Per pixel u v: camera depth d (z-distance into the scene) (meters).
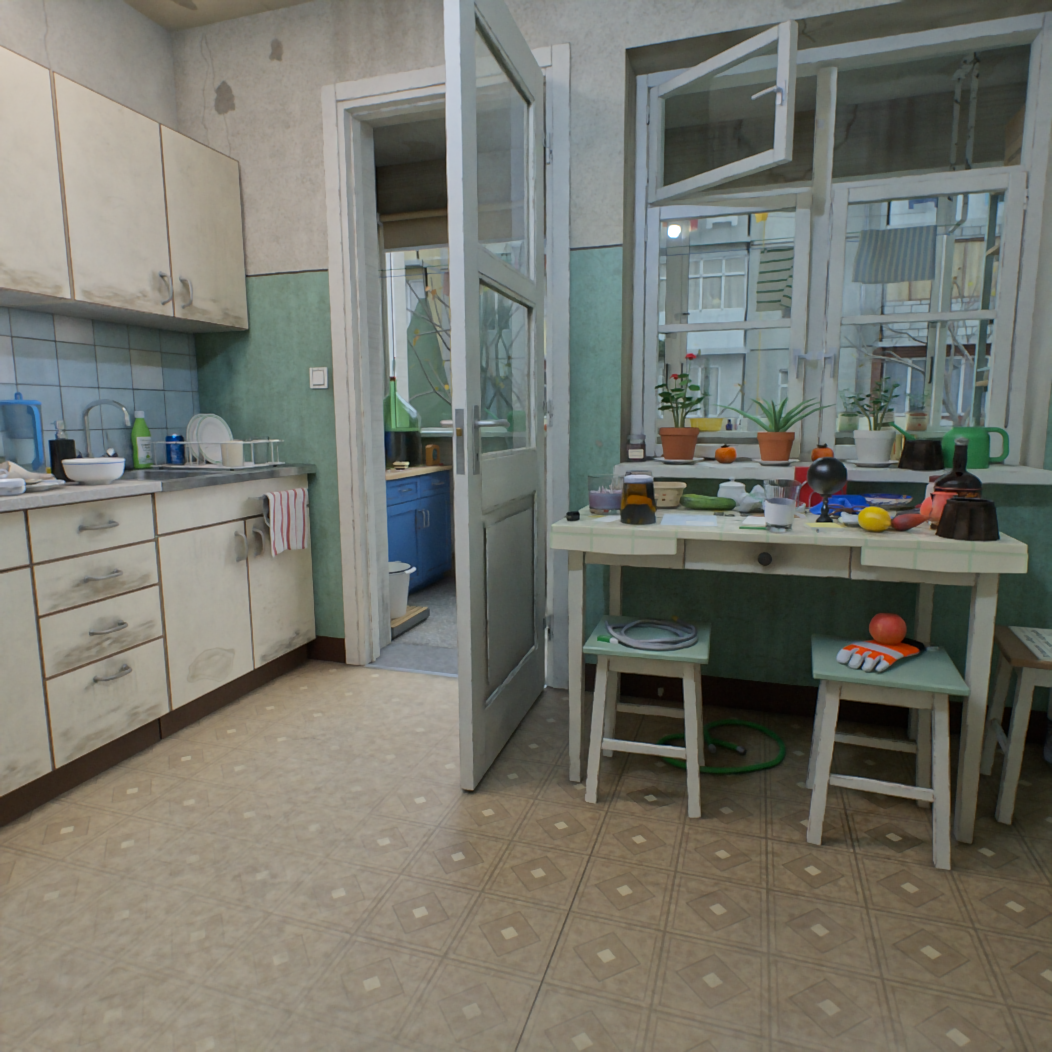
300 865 1.655
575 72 2.398
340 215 2.733
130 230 2.355
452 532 4.601
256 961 1.363
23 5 2.299
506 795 1.956
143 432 2.724
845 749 2.211
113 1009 1.255
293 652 2.959
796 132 3.669
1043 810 1.863
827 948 1.387
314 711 2.525
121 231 2.322
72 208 2.155
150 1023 1.225
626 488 1.891
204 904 1.524
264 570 2.687
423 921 1.469
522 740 2.288
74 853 1.708
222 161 2.739
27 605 1.812
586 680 2.690
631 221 2.566
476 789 1.989
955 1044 1.174
